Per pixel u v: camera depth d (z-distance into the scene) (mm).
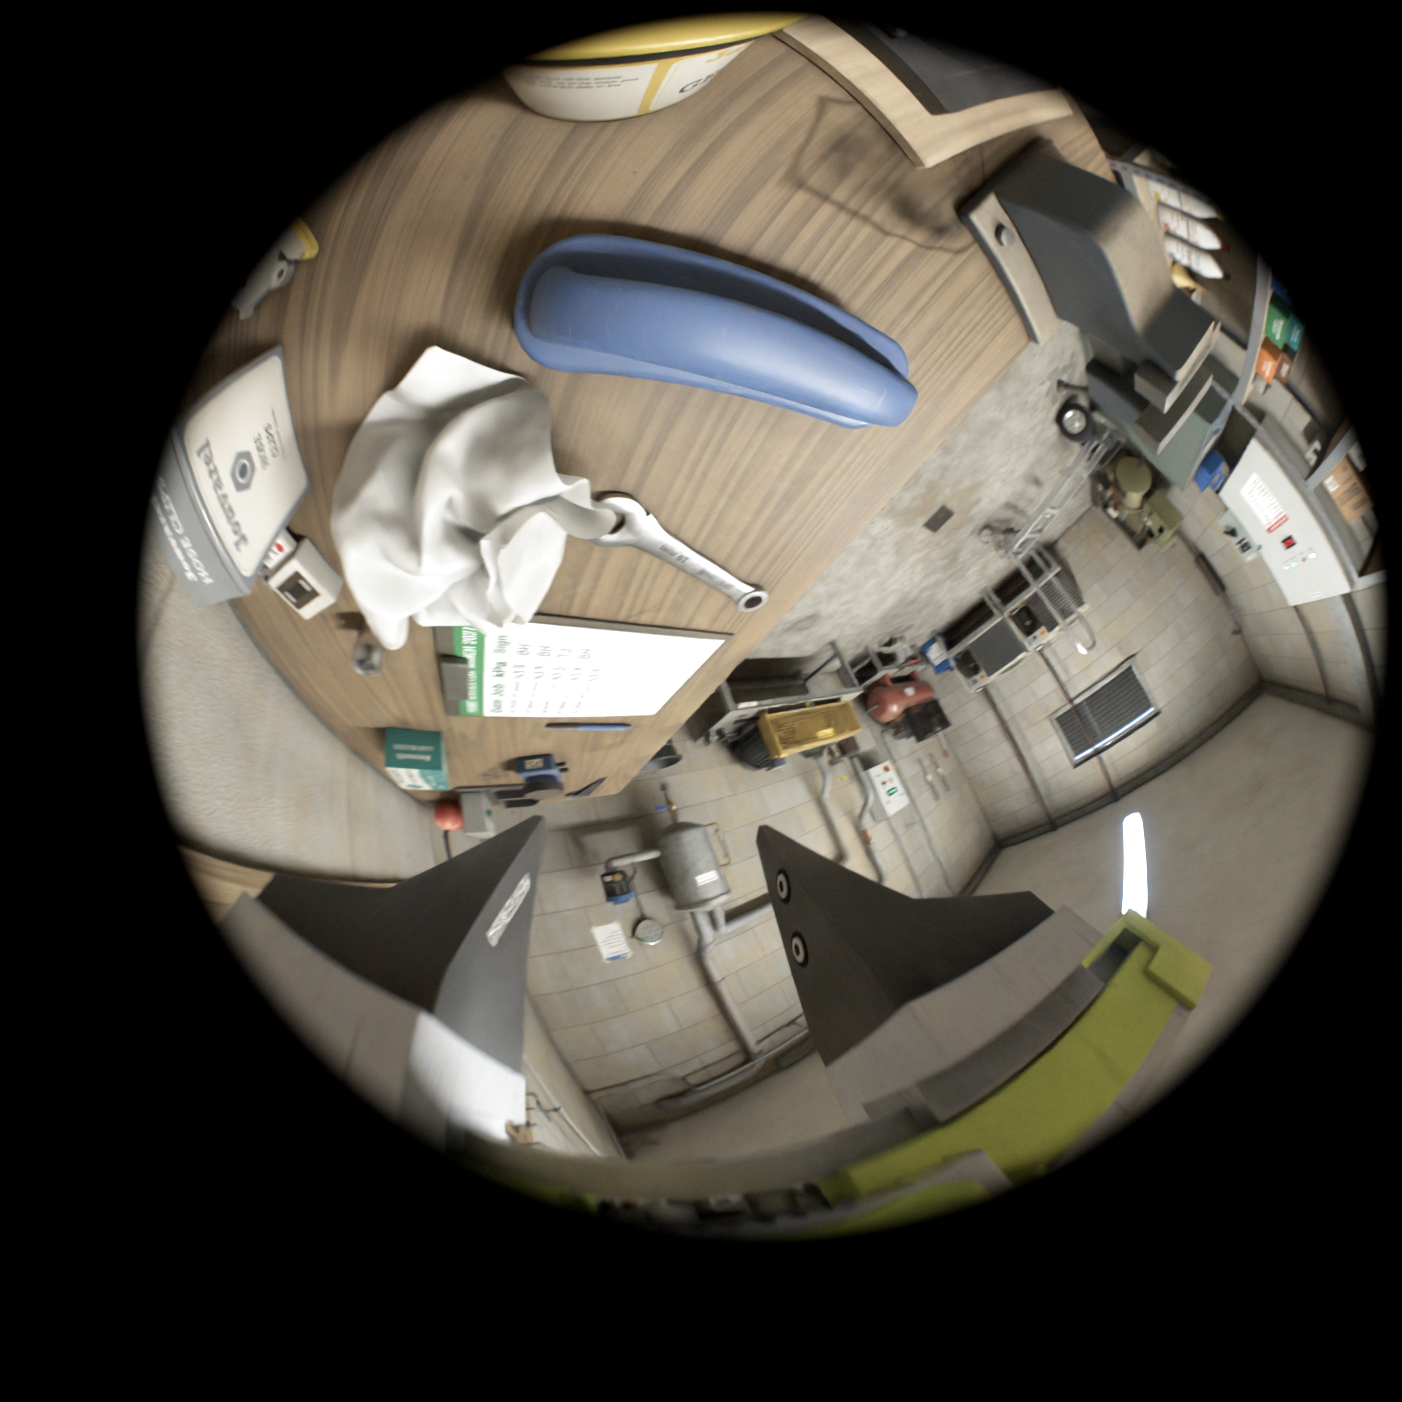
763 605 396
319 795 168
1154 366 89
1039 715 3170
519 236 62
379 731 293
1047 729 3072
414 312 62
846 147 53
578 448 175
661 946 1348
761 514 279
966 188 68
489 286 76
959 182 65
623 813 1771
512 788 635
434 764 323
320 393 52
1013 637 3095
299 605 106
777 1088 768
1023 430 1475
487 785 595
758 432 213
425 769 310
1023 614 3114
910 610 3035
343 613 158
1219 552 1209
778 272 123
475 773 518
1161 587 2067
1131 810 1826
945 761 3760
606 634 326
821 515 304
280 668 131
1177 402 108
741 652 473
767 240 105
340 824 196
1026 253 98
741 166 63
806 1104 591
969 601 3499
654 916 1455
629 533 238
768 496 265
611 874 1314
